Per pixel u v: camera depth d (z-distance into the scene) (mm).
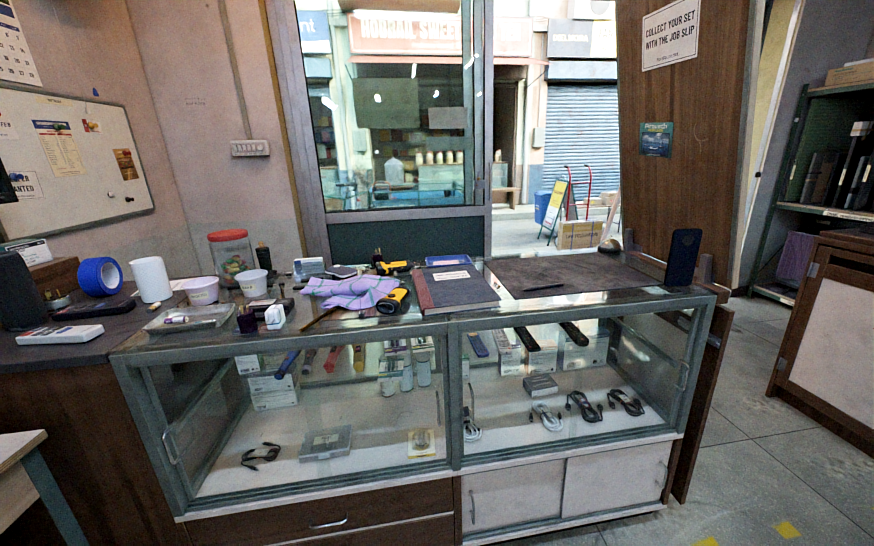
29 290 818
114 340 766
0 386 708
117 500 837
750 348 2249
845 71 2277
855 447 1504
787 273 2751
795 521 1218
